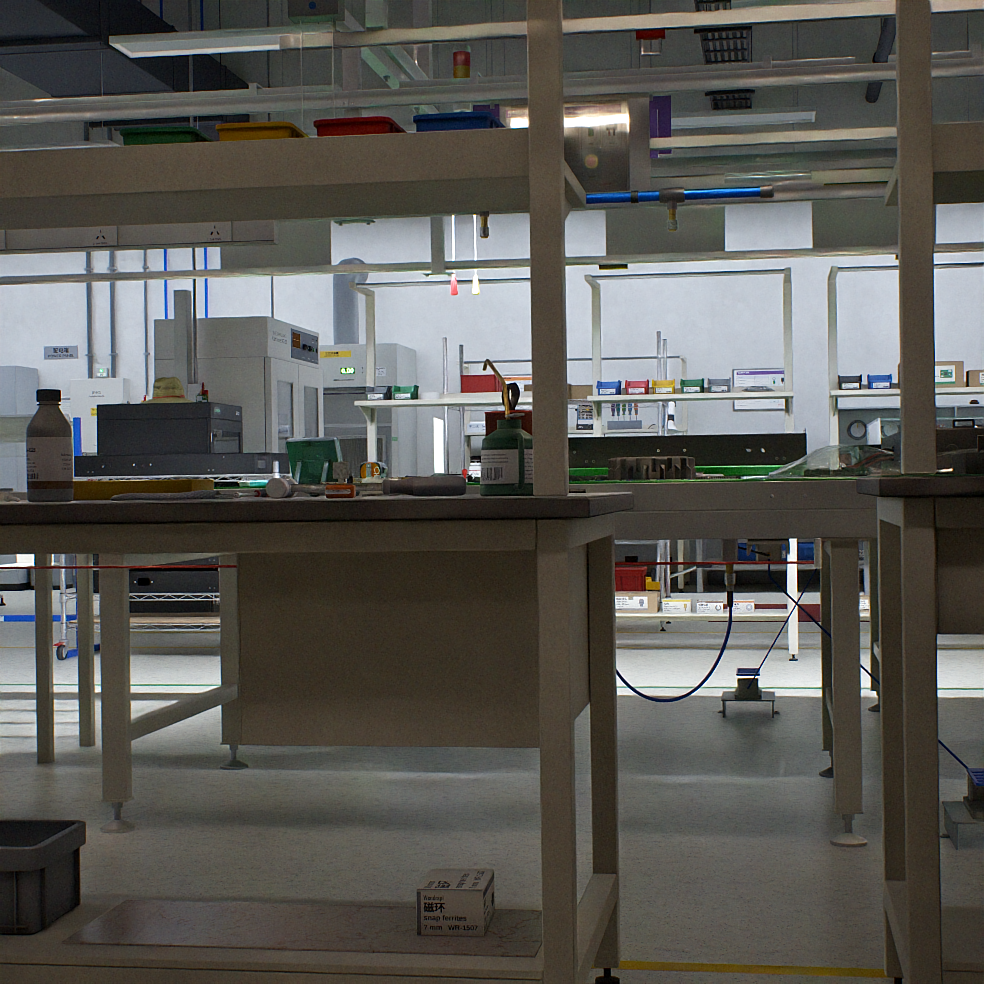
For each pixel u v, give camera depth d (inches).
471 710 91.35
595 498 86.99
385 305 548.23
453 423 544.93
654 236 214.68
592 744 108.72
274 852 150.24
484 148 86.02
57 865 96.95
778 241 528.52
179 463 322.16
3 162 90.07
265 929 93.70
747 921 124.47
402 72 194.32
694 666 296.48
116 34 442.68
